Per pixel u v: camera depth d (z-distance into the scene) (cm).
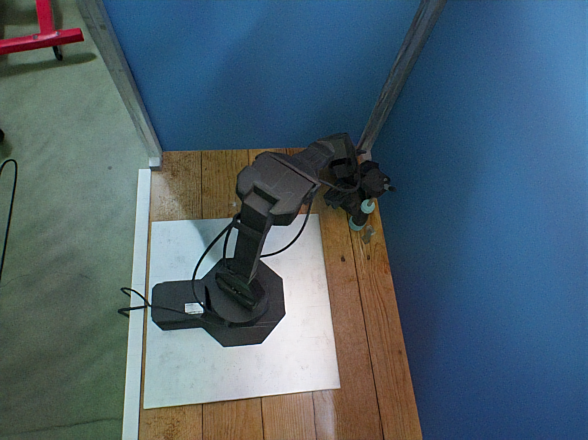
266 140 104.1
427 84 73.6
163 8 64.9
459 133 63.7
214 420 81.4
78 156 180.4
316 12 68.4
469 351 64.0
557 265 44.9
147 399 80.5
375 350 89.9
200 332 86.5
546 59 44.9
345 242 99.5
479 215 59.4
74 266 161.1
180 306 83.0
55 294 156.2
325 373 85.7
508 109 51.7
